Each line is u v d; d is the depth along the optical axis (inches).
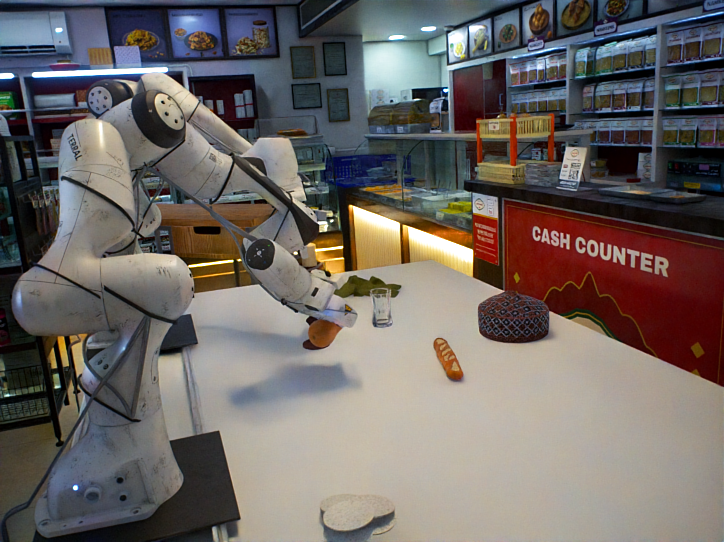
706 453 41.78
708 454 41.64
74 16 233.07
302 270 53.07
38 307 34.39
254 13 252.36
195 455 43.84
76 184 37.22
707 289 61.79
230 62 253.81
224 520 36.36
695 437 43.84
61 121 224.89
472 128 260.75
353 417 50.16
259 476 42.57
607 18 174.76
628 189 81.00
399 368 59.38
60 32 224.90
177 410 53.53
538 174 91.99
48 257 35.66
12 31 220.34
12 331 118.50
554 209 84.58
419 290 85.65
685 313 64.90
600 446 43.49
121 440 37.09
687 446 42.77
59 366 122.97
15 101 223.71
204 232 123.87
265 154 61.07
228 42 251.58
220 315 80.18
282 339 69.61
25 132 236.15
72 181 37.19
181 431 49.72
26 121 221.52
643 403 49.29
